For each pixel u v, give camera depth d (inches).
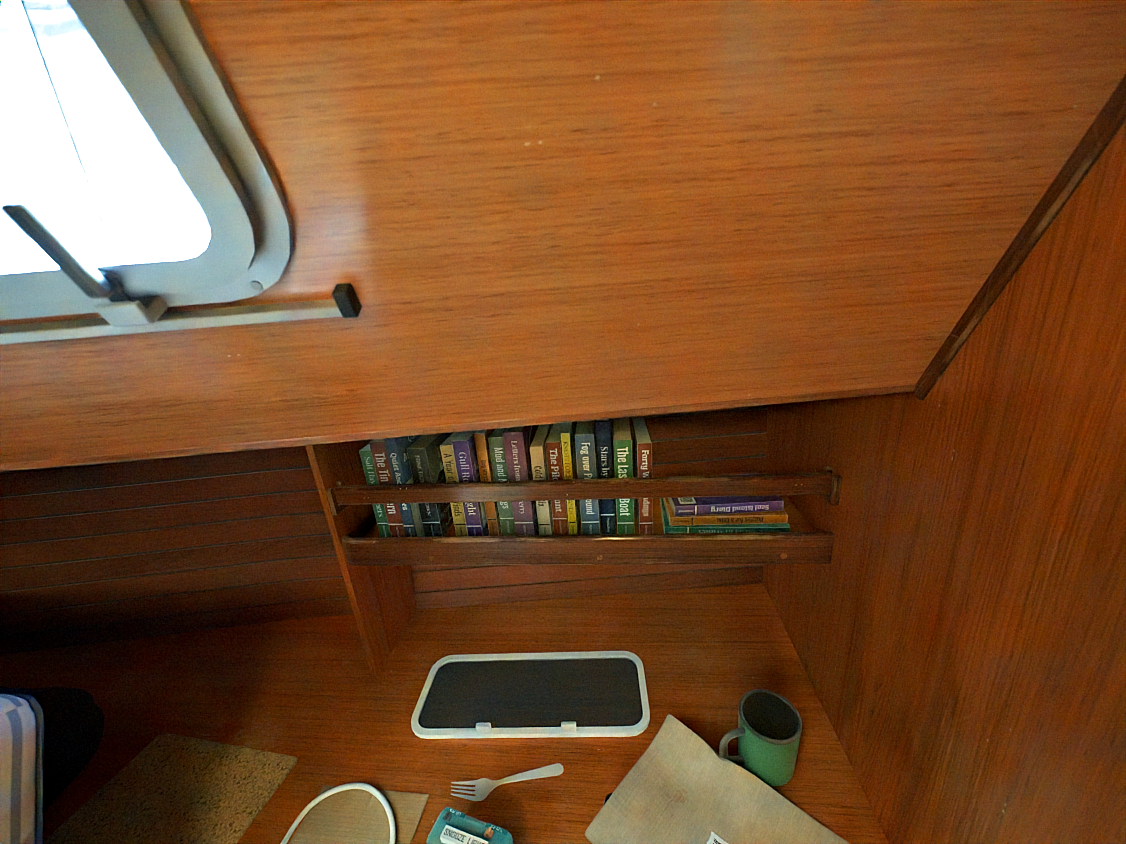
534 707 30.00
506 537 28.58
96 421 16.15
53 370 14.32
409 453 29.49
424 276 12.87
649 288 13.77
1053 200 12.22
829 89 10.17
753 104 10.28
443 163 10.69
